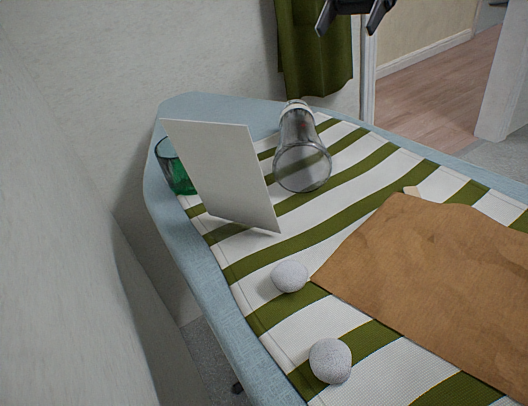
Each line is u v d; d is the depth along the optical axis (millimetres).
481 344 241
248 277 330
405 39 2901
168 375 526
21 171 297
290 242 358
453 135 2037
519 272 279
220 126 282
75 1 690
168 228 415
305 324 280
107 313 347
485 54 2938
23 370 151
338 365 222
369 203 383
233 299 314
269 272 331
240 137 280
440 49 3163
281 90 1038
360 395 230
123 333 372
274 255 347
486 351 236
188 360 1023
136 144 894
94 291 339
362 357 250
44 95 740
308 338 270
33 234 248
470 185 375
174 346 829
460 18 3118
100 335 286
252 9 876
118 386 266
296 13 910
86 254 386
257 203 341
